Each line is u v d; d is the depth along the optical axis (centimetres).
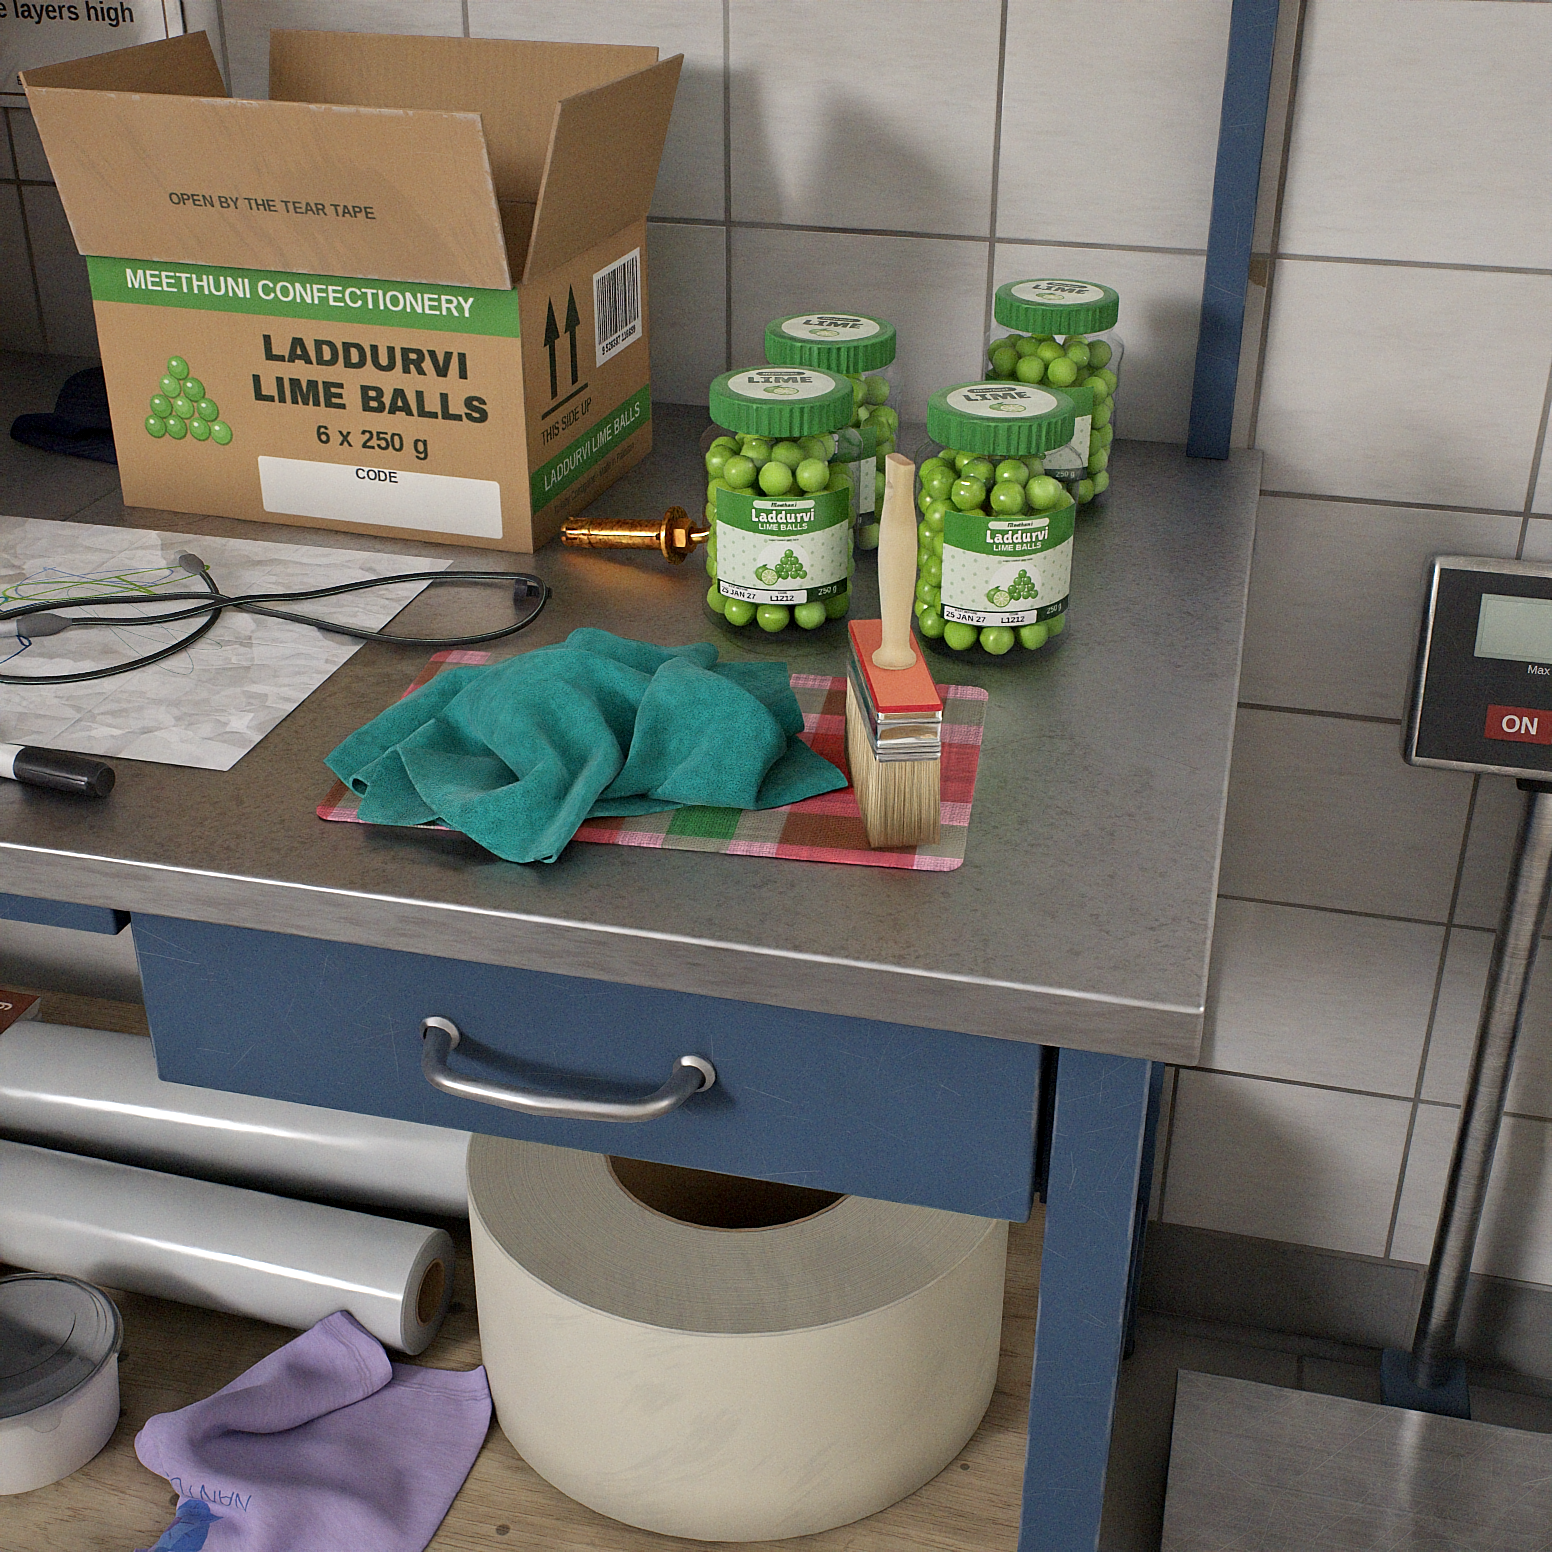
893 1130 91.8
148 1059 167.0
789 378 112.5
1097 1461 97.9
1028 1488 99.9
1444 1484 157.9
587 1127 96.3
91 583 121.6
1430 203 135.8
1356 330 140.7
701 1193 159.3
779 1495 134.6
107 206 122.4
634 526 124.4
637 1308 129.9
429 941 89.6
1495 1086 154.8
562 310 125.4
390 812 94.1
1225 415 142.0
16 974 201.2
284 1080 99.8
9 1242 155.8
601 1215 138.1
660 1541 136.7
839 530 112.3
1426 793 155.2
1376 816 157.1
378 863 91.6
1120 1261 92.0
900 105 141.5
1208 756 101.7
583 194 122.4
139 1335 154.1
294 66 142.8
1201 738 103.5
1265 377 143.8
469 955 89.4
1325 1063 168.3
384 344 122.8
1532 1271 172.6
